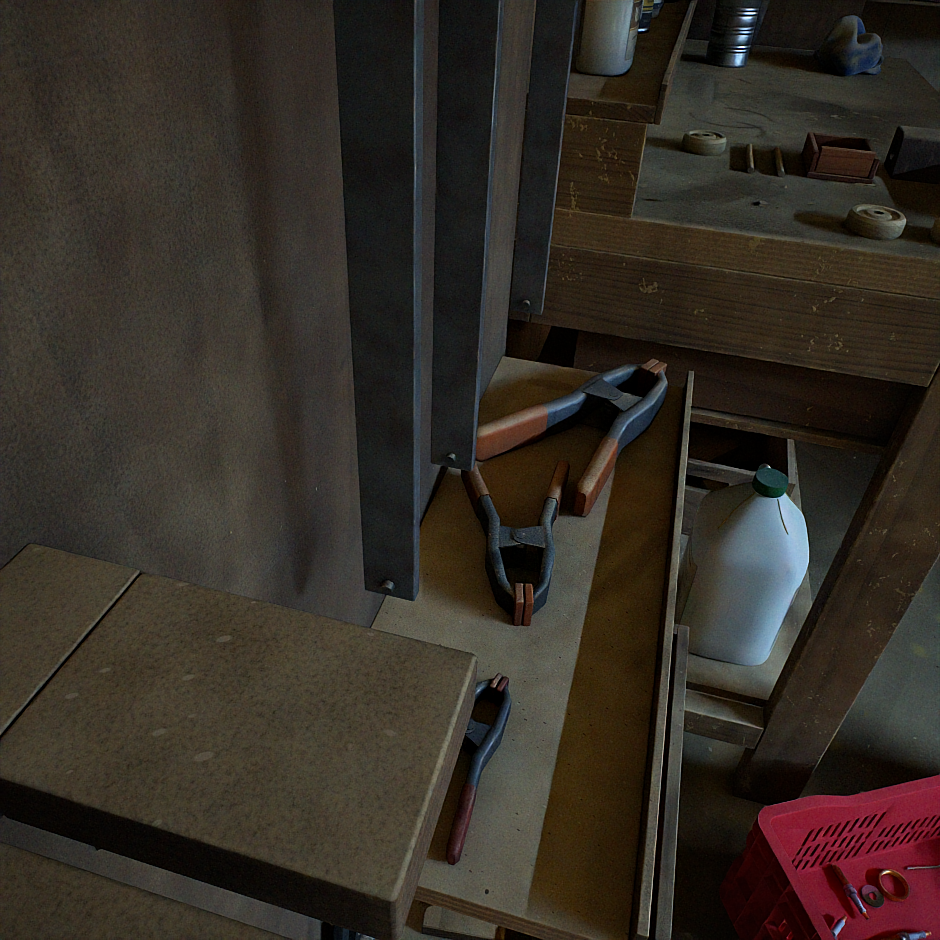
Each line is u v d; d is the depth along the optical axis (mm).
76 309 194
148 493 241
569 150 716
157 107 209
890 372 757
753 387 851
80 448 206
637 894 381
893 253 695
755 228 729
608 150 706
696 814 1194
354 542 453
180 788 145
